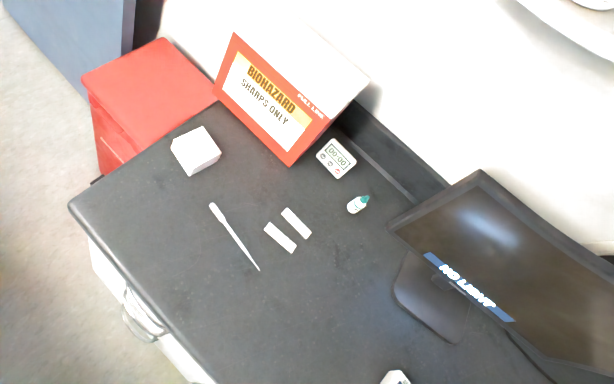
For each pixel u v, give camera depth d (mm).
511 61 637
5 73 1621
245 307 669
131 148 1078
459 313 765
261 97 797
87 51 1370
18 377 1085
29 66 1676
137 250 670
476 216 596
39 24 1572
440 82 746
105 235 668
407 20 729
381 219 855
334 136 952
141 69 1120
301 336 668
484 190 561
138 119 1024
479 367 727
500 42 635
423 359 703
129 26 1137
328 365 652
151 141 999
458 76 715
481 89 697
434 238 679
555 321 623
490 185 554
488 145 740
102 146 1273
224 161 820
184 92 1119
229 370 606
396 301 749
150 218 707
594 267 529
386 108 860
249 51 752
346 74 730
